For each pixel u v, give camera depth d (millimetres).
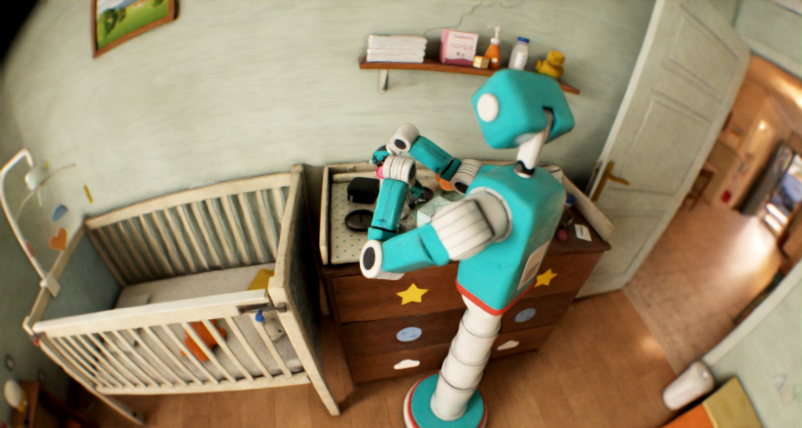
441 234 489
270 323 942
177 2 408
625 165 1280
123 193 792
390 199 632
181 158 843
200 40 565
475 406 1370
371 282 934
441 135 1173
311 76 839
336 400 1424
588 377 1721
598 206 1448
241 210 1126
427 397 1367
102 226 820
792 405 907
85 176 620
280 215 1183
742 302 2558
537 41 929
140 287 1064
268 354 1024
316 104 924
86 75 351
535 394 1609
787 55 585
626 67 1059
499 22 848
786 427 917
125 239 936
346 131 1044
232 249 1249
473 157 1294
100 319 507
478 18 824
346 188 1099
